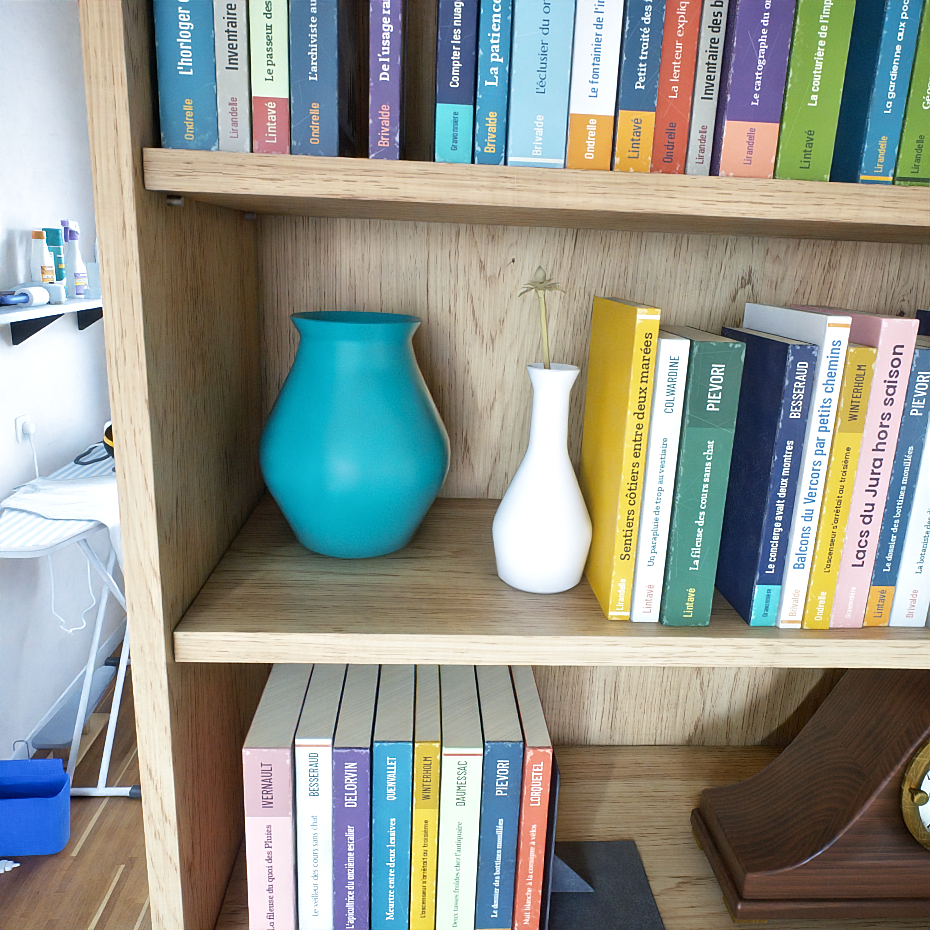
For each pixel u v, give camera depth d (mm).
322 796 520
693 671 798
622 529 482
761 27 401
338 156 408
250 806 507
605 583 506
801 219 418
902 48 411
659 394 458
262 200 449
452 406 712
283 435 543
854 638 488
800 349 452
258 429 692
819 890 596
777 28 402
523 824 524
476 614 498
